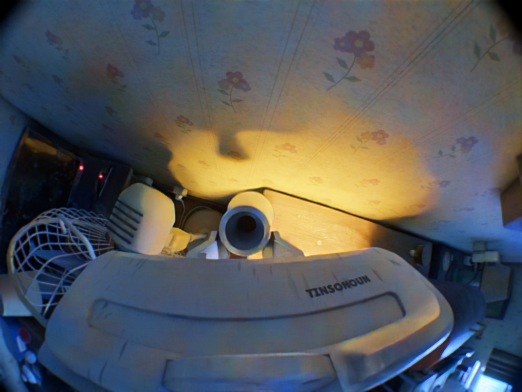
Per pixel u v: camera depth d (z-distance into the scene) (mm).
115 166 530
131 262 74
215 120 221
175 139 306
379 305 55
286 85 137
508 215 79
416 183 210
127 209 210
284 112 175
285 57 107
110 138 358
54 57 75
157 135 301
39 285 260
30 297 187
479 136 73
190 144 316
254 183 470
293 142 230
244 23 82
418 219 356
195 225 1092
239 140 263
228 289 66
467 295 188
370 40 68
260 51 106
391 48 65
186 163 441
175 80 151
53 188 318
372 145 177
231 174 443
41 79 101
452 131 94
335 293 63
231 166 386
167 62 124
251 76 135
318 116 165
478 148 84
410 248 496
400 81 86
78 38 67
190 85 158
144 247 224
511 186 71
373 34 63
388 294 59
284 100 157
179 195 843
